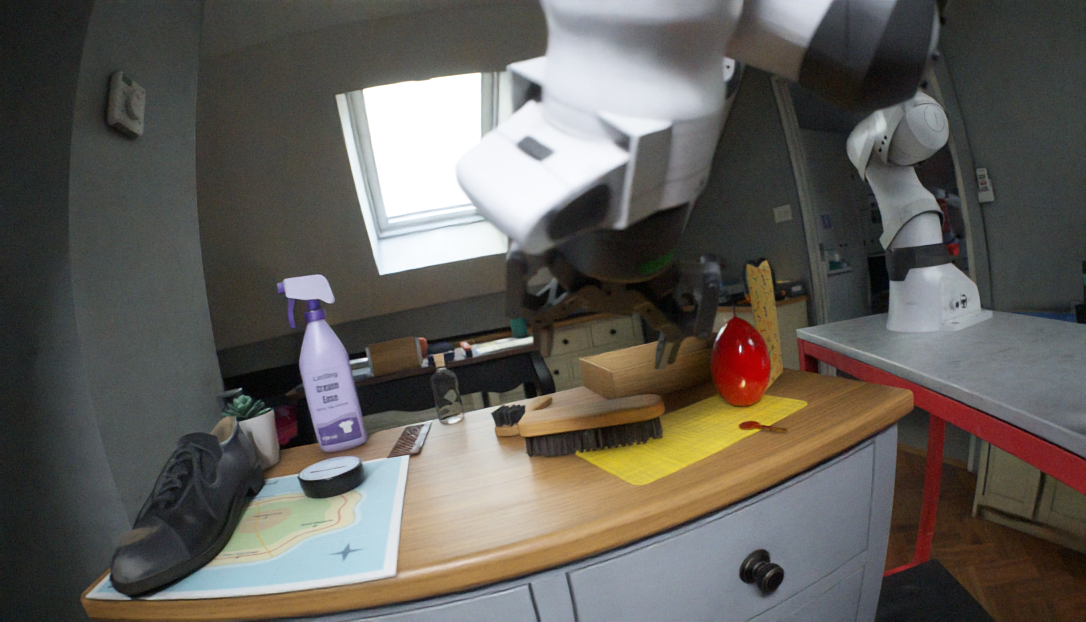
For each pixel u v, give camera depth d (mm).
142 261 510
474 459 494
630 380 606
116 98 394
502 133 205
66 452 343
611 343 3727
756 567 364
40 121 300
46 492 329
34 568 312
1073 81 678
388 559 294
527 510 353
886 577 754
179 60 594
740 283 2818
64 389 342
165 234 585
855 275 4642
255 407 545
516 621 318
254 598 251
